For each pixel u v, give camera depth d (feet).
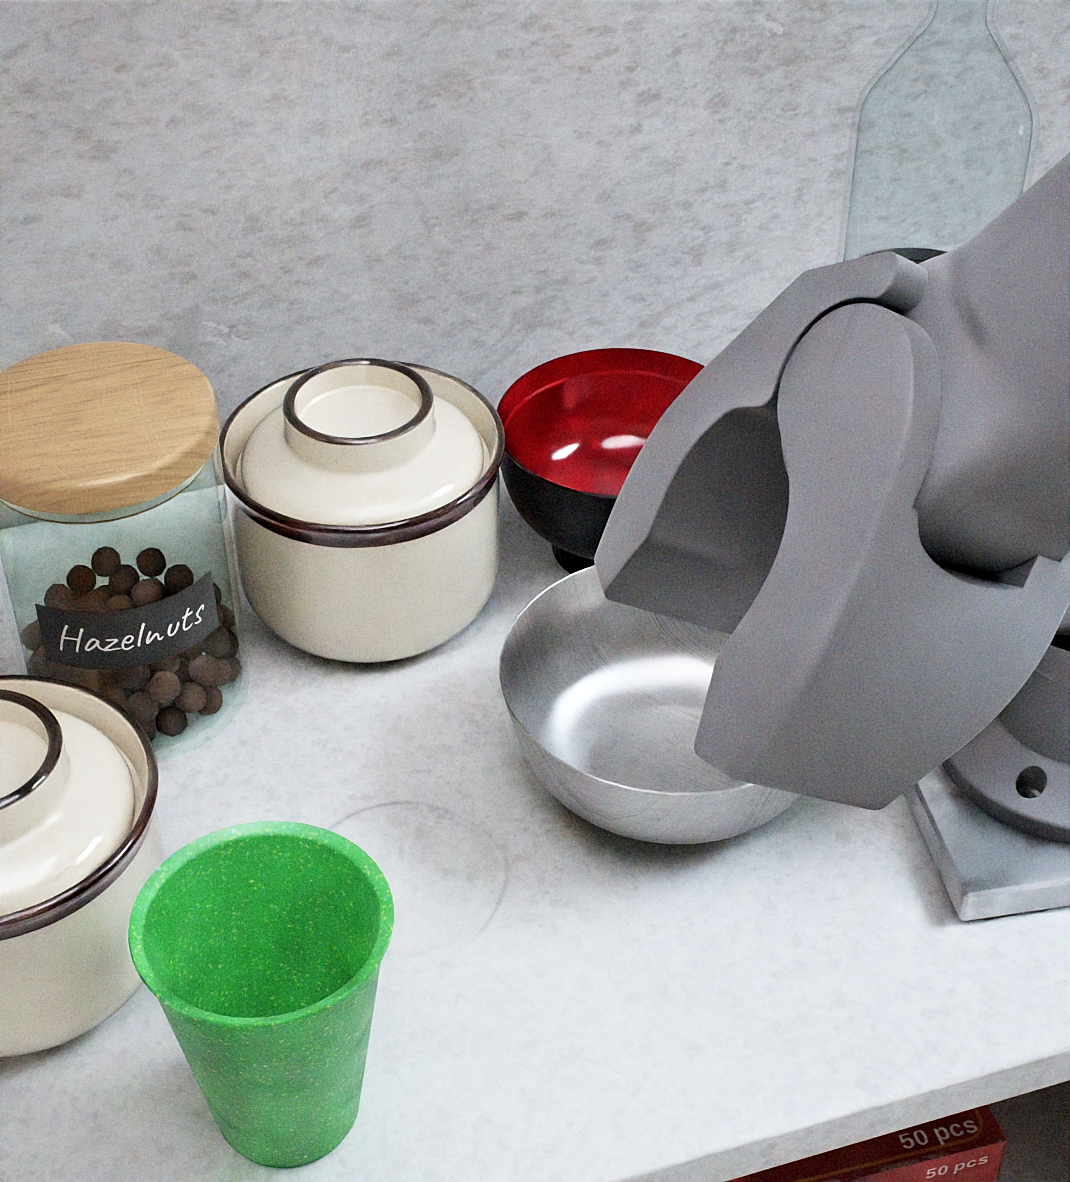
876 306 1.576
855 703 1.623
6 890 2.214
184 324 3.047
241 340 3.096
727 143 3.144
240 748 2.787
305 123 2.900
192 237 2.959
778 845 2.634
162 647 2.636
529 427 3.086
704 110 3.093
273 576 2.797
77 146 2.815
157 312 3.020
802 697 1.590
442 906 2.565
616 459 3.139
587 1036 2.407
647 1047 2.394
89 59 2.742
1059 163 1.535
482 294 3.179
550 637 2.756
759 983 2.463
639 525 1.762
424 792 2.717
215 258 2.993
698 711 2.795
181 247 2.964
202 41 2.775
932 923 2.531
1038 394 1.517
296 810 2.696
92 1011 2.341
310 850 2.208
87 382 2.602
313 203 2.986
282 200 2.967
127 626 2.593
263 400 2.928
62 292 2.950
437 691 2.867
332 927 2.253
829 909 2.551
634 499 1.773
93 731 2.403
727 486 1.760
